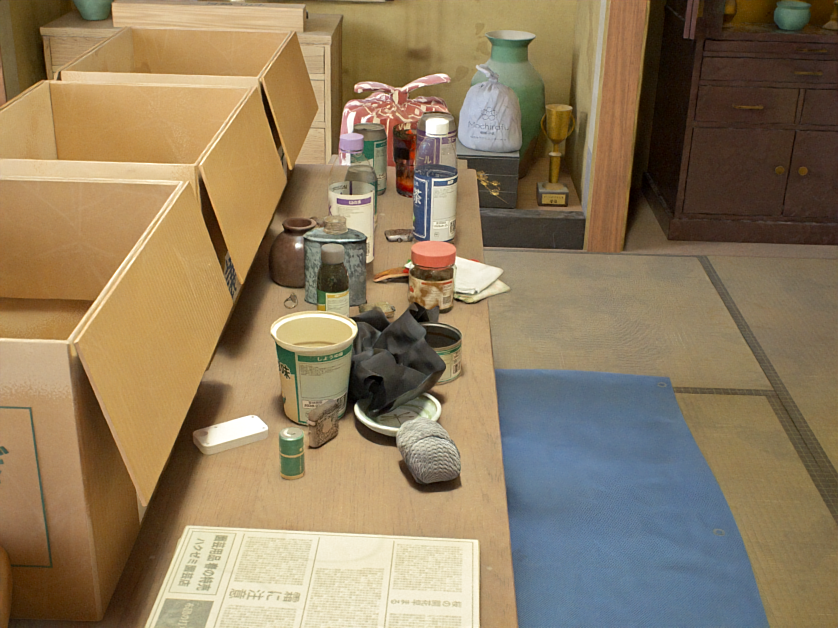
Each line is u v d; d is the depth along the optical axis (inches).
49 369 32.33
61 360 32.20
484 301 61.12
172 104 62.96
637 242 134.03
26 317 48.91
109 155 64.27
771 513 81.67
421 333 50.77
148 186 46.12
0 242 47.27
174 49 79.69
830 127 129.27
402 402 47.75
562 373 101.33
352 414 49.17
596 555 76.23
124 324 35.73
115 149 64.12
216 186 49.96
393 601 36.44
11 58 125.77
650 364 103.75
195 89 62.58
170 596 36.36
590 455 88.17
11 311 48.80
